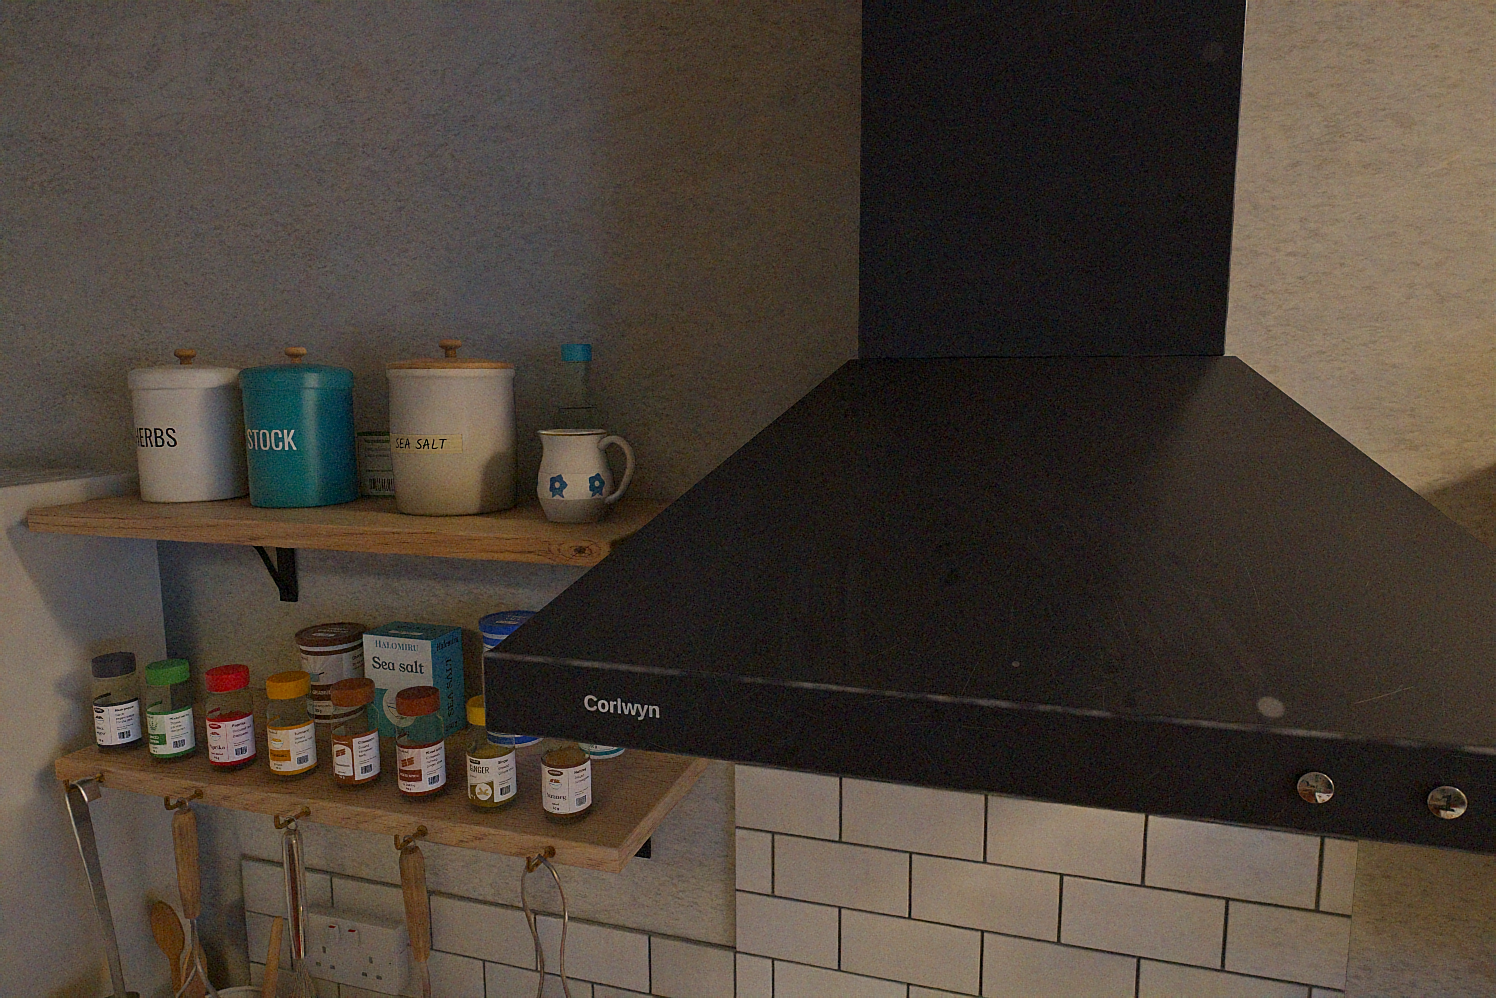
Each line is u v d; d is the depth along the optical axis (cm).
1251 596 47.9
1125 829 90.9
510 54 100.5
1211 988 90.5
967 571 52.6
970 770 46.6
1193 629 47.1
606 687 52.2
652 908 109.3
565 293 102.3
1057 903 93.9
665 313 99.2
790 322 95.3
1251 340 83.1
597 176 99.4
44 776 103.1
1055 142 64.1
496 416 90.7
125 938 113.2
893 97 66.9
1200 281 62.6
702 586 55.4
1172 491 54.2
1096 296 64.6
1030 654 47.7
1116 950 92.7
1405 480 81.0
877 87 67.1
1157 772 44.0
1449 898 84.3
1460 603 45.5
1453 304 78.3
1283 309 82.1
